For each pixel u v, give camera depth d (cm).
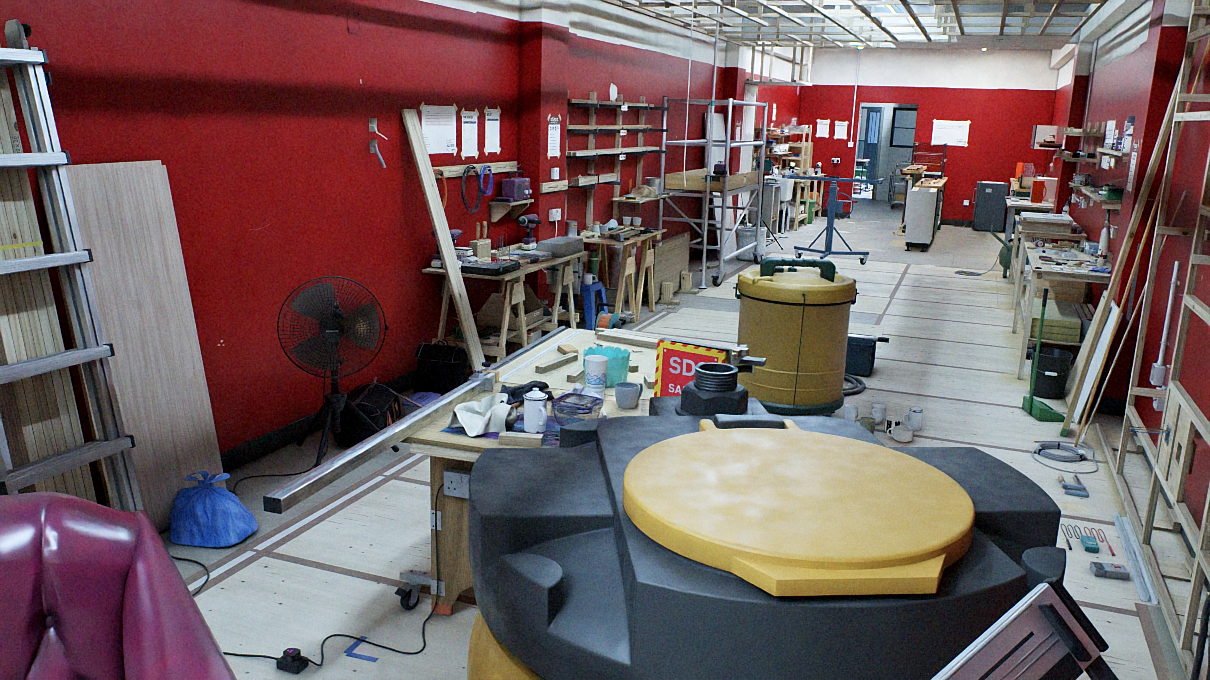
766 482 140.1
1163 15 561.4
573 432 193.2
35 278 331.2
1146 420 546.0
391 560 385.3
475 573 148.3
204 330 446.1
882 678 118.0
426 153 587.7
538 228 733.3
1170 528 438.2
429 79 600.3
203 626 134.5
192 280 435.7
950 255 1336.0
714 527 124.1
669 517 126.8
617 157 846.4
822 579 114.5
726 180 1002.9
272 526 412.7
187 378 419.3
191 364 421.6
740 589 118.0
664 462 146.7
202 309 443.4
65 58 363.5
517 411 344.7
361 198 548.1
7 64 318.7
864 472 145.4
